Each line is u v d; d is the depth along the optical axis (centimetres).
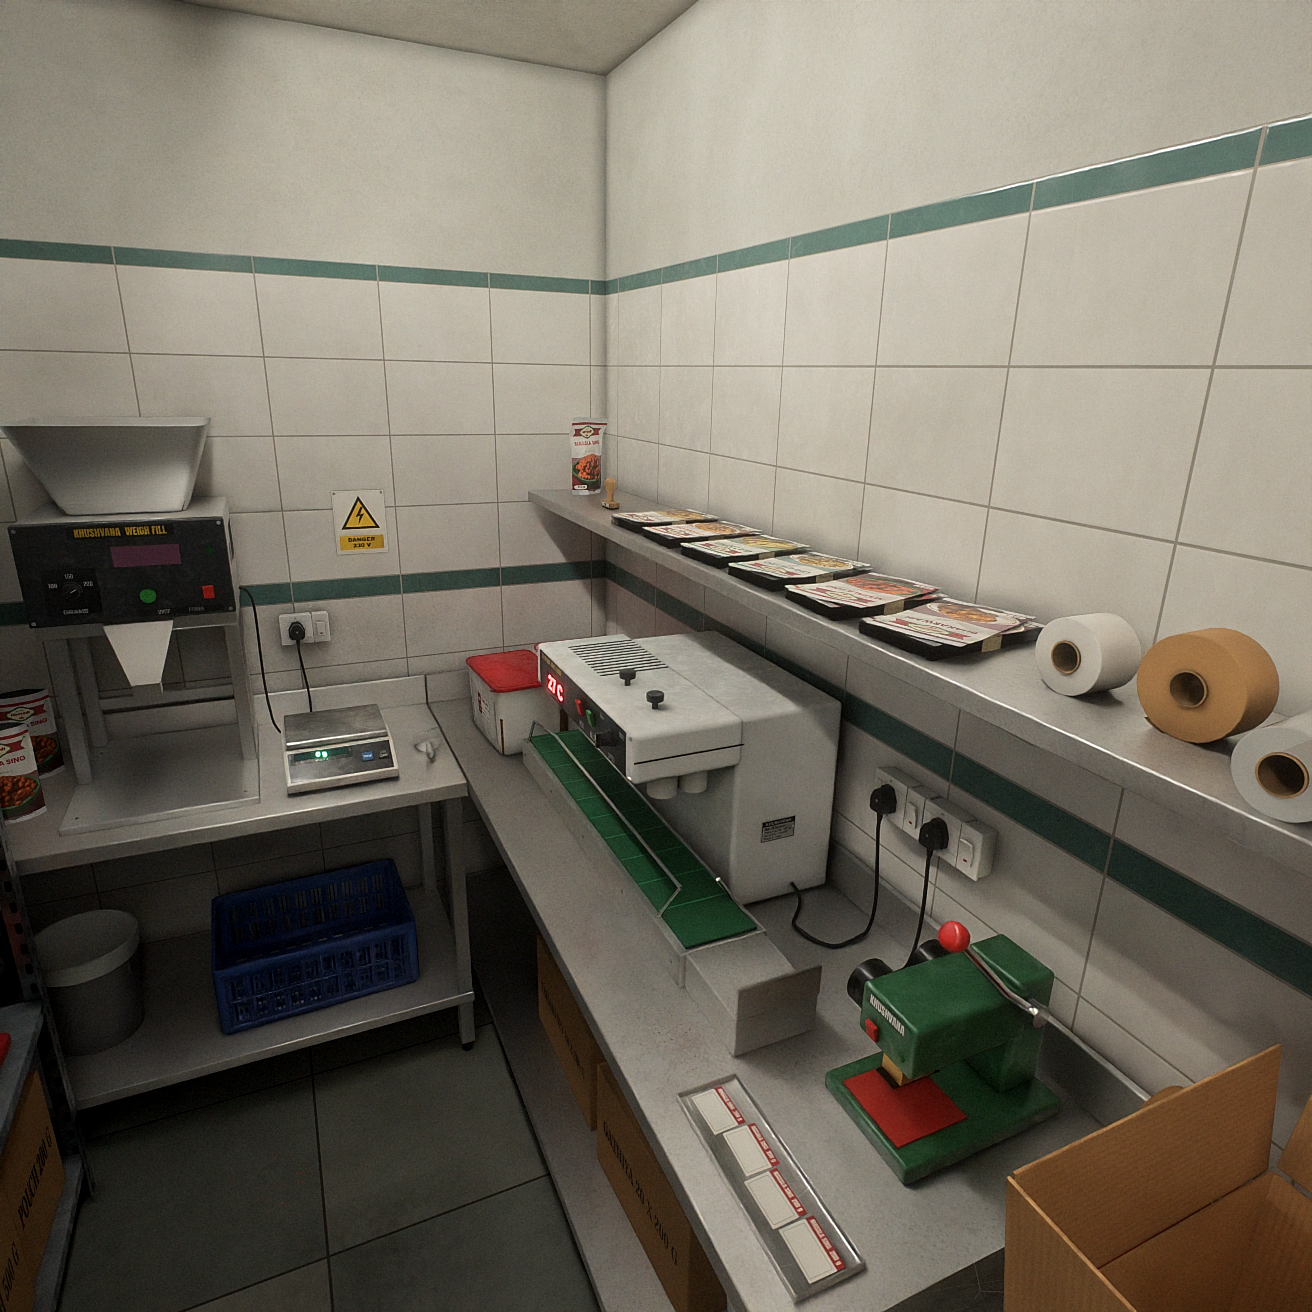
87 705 220.3
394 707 260.6
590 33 205.6
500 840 188.5
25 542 177.3
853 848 169.4
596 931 158.2
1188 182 95.7
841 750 169.3
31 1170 170.1
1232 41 90.0
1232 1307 89.8
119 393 209.8
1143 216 100.9
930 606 124.4
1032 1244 62.2
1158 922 109.7
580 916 162.5
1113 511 108.9
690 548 165.2
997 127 118.4
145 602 189.1
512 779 216.4
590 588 278.4
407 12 195.9
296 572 239.2
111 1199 196.2
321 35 205.7
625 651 184.3
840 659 166.2
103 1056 210.8
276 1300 175.8
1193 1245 81.0
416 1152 209.7
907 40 131.9
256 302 216.2
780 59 161.9
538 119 231.0
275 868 261.7
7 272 194.3
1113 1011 117.5
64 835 185.5
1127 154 101.8
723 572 154.0
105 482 187.5
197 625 198.9
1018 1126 116.7
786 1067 128.0
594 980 145.4
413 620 257.0
